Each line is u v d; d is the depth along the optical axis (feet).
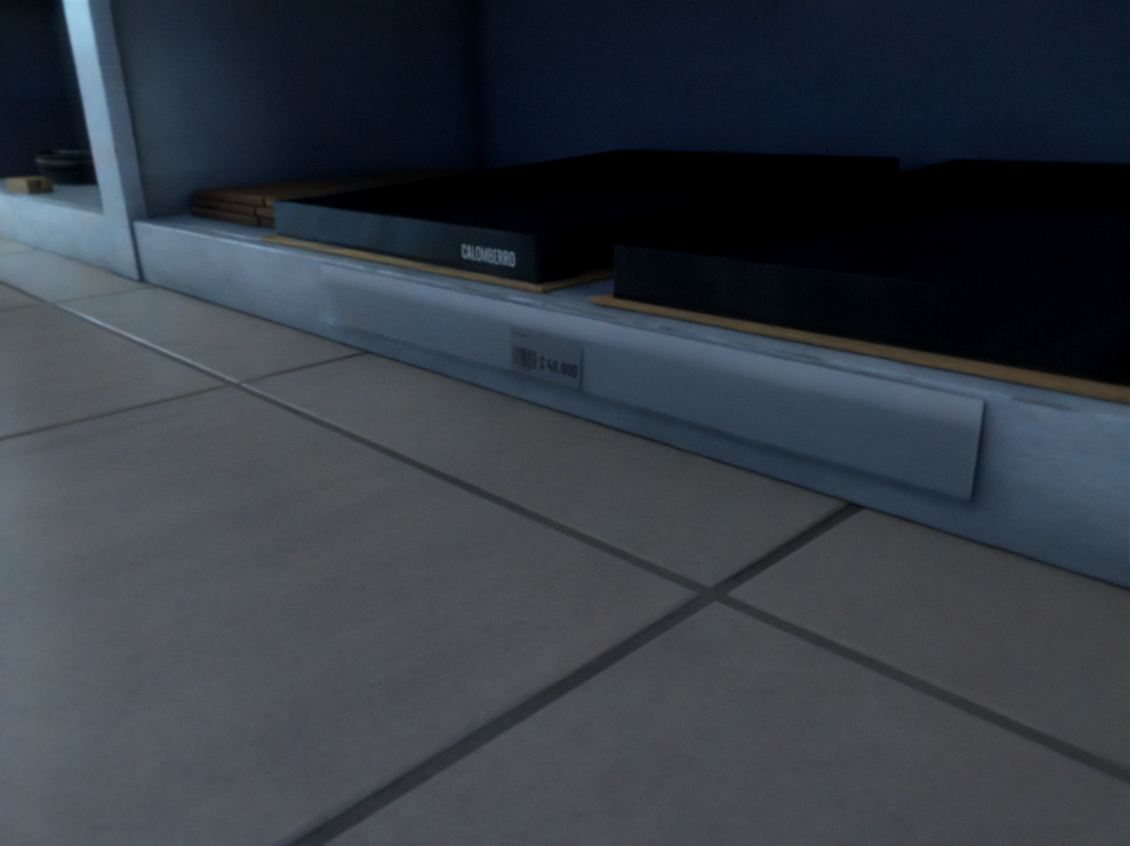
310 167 3.663
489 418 1.751
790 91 3.040
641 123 3.524
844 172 2.516
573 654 1.005
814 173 2.908
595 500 1.385
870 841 0.745
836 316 1.378
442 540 1.273
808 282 1.397
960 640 1.011
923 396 1.217
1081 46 2.407
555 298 1.760
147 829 0.779
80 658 1.024
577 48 3.662
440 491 1.432
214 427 1.745
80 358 2.257
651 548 1.234
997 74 2.570
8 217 4.288
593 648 1.015
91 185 4.645
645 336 1.551
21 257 3.839
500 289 1.857
